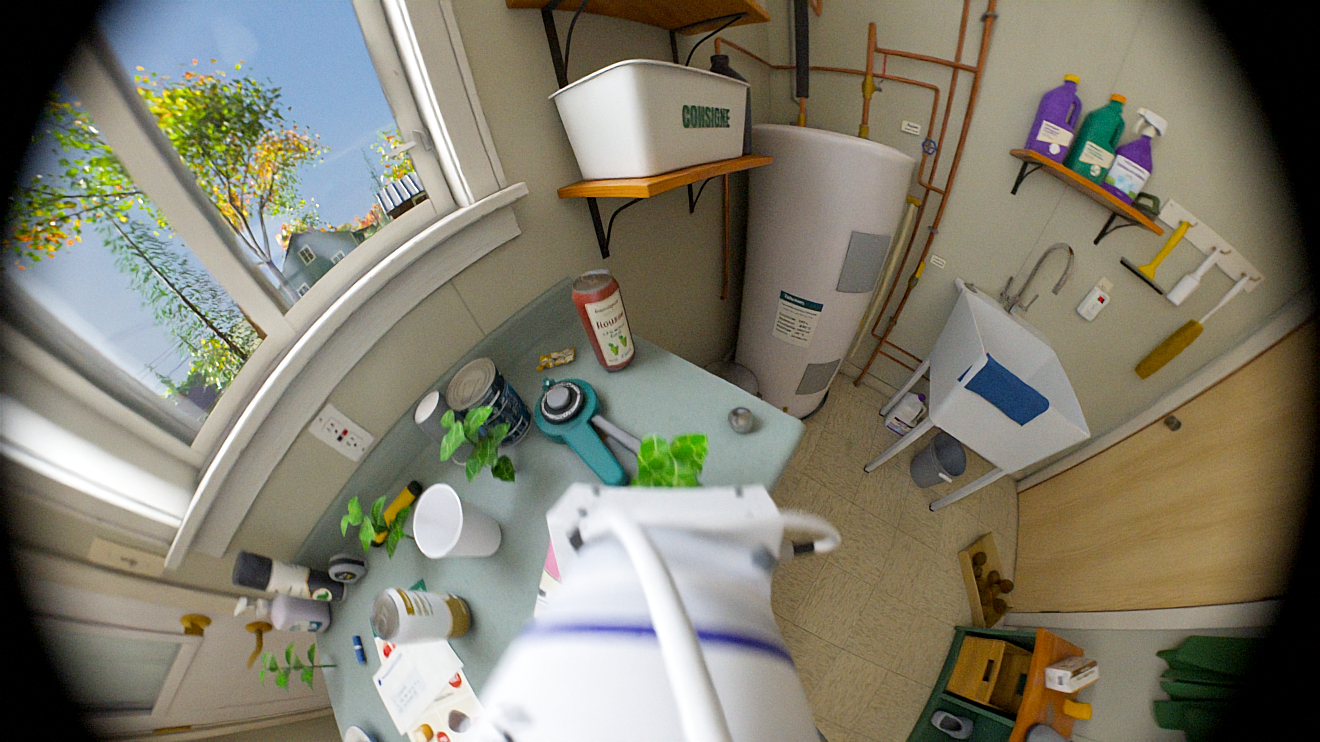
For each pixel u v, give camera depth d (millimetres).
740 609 58
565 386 380
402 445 335
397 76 114
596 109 244
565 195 382
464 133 209
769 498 145
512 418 353
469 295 365
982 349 383
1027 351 398
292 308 157
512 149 285
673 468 193
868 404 1251
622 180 324
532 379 456
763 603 68
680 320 932
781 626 701
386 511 278
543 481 334
